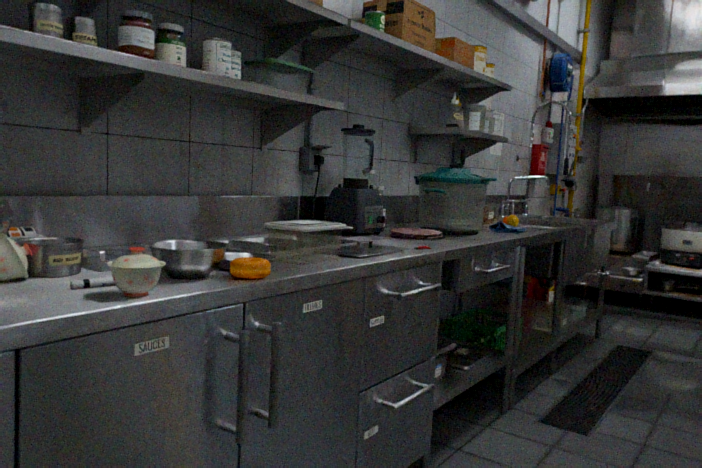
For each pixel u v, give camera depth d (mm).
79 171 1698
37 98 1586
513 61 4297
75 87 1666
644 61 5880
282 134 2230
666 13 5667
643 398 3217
